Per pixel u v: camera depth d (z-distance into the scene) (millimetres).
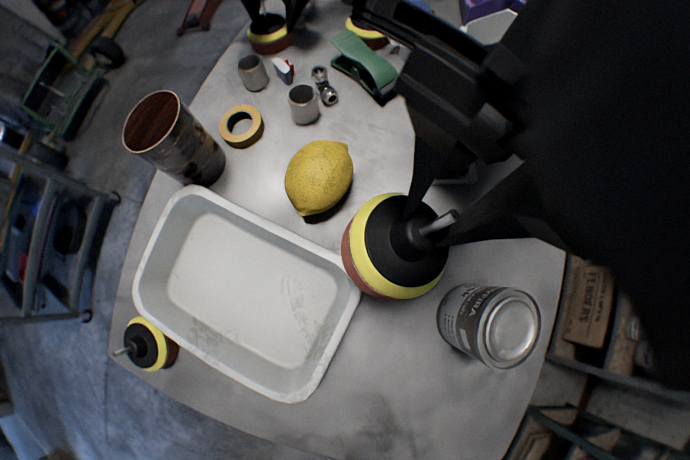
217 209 277
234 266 297
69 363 948
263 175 318
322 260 264
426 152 95
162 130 195
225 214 281
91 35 1274
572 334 933
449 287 306
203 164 269
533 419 927
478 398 283
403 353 291
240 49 353
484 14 333
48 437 759
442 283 307
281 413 272
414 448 269
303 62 351
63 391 898
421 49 62
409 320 298
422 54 63
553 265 317
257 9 316
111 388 959
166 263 276
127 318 279
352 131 334
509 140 72
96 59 1058
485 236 107
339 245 309
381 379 285
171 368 273
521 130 66
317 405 276
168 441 938
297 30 357
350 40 306
